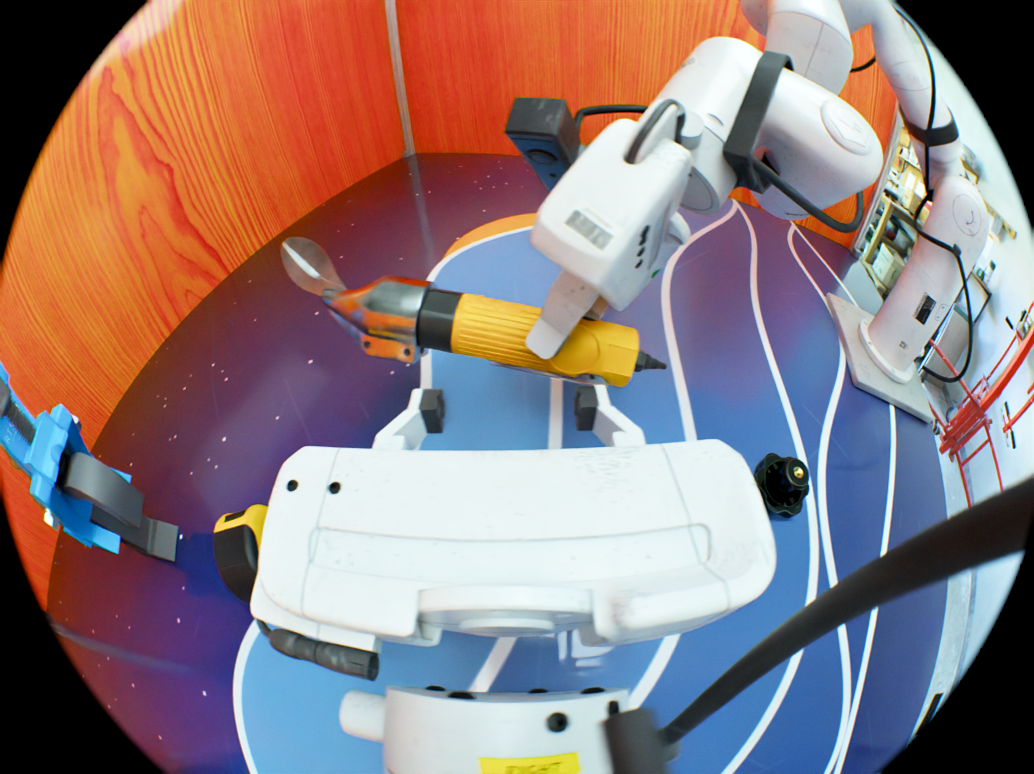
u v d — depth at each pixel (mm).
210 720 101
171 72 179
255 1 213
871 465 244
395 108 743
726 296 411
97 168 147
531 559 105
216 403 323
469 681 174
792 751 91
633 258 144
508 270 445
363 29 492
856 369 311
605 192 112
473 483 124
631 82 546
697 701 52
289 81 429
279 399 325
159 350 398
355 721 63
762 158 175
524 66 594
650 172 108
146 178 261
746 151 132
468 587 84
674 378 328
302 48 399
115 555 174
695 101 141
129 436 285
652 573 96
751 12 160
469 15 507
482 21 516
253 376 347
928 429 254
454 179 687
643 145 102
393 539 109
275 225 586
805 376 324
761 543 92
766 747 105
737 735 122
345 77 547
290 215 613
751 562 87
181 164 318
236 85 328
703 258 469
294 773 95
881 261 1724
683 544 105
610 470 127
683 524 108
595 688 73
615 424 156
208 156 364
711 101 137
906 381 286
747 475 117
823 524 219
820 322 384
